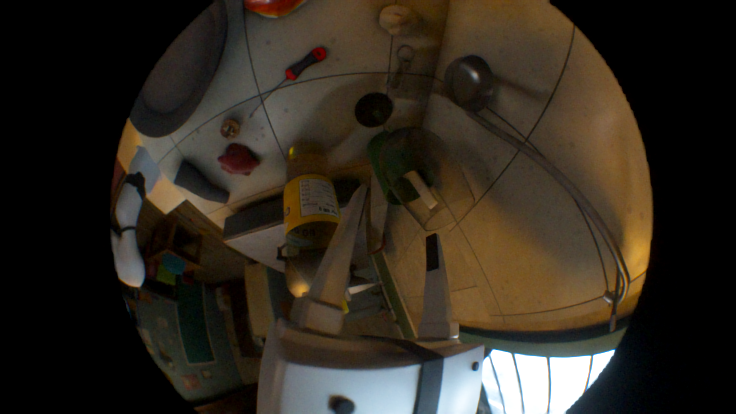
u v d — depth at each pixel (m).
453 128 0.226
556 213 0.105
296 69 0.137
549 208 0.113
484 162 0.192
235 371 1.498
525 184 0.139
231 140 0.164
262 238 0.291
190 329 1.045
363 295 3.217
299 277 0.303
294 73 0.140
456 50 0.139
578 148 0.062
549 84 0.061
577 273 0.077
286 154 0.256
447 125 0.236
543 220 0.123
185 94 0.056
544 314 0.115
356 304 3.102
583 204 0.053
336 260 0.062
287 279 0.320
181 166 0.121
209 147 0.158
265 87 0.143
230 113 0.142
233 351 1.903
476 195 0.226
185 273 1.290
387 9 0.085
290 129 0.219
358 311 3.026
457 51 0.139
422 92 0.238
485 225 0.221
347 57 0.154
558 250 0.105
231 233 0.252
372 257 2.044
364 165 0.357
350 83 0.192
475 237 0.250
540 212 0.126
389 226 0.800
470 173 0.225
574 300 0.073
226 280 2.460
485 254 0.232
